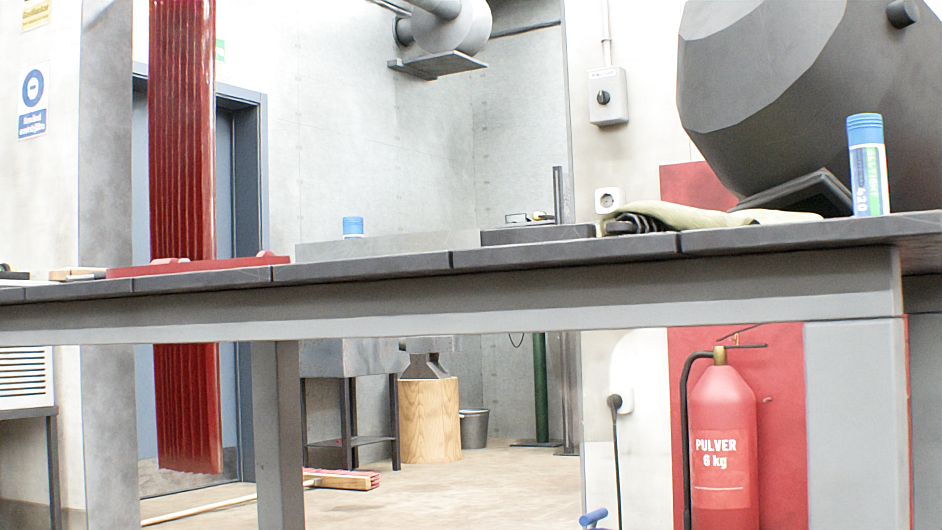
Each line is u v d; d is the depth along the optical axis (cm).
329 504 460.5
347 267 64.8
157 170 502.5
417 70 669.2
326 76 596.5
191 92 505.3
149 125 499.2
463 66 666.7
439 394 600.9
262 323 73.7
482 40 647.5
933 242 52.3
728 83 87.4
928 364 96.7
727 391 221.5
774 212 79.7
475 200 741.4
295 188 566.0
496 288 63.7
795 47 82.5
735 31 87.6
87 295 78.3
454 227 713.2
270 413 140.3
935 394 96.2
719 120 87.9
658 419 246.8
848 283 52.7
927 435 96.5
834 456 52.2
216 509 451.2
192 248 520.8
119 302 82.0
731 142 87.8
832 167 84.1
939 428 95.9
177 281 72.8
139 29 470.3
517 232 61.8
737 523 218.7
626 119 251.8
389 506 451.3
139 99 494.0
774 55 83.7
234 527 407.1
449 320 65.4
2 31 395.7
